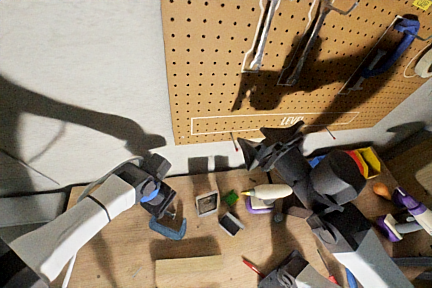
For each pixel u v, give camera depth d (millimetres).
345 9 263
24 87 266
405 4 269
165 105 397
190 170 705
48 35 217
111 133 427
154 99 375
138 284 454
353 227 235
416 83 506
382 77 441
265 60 328
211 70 323
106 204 269
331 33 300
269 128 394
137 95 354
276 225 635
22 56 227
